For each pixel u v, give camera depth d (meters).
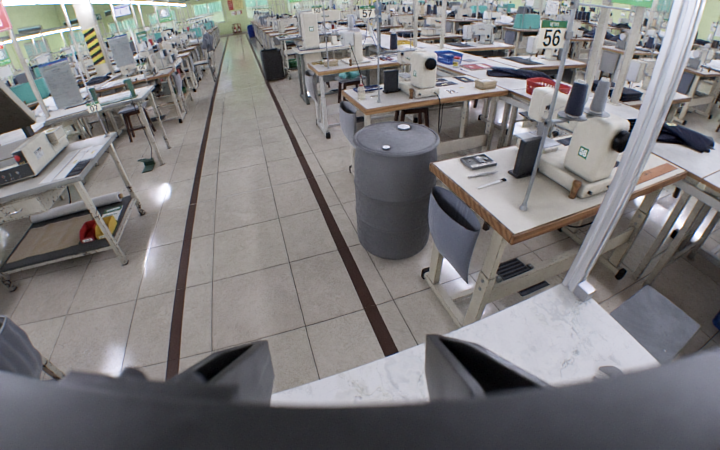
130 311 1.720
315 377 1.374
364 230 1.902
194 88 6.124
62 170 1.696
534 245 1.946
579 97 0.835
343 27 7.218
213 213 2.499
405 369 0.499
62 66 1.771
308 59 4.376
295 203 2.533
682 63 0.321
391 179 1.587
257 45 11.747
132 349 1.510
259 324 1.626
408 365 0.504
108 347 1.517
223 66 8.363
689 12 0.282
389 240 1.824
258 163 3.168
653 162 1.279
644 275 1.631
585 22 9.012
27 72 2.594
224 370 0.064
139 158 3.570
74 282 1.926
